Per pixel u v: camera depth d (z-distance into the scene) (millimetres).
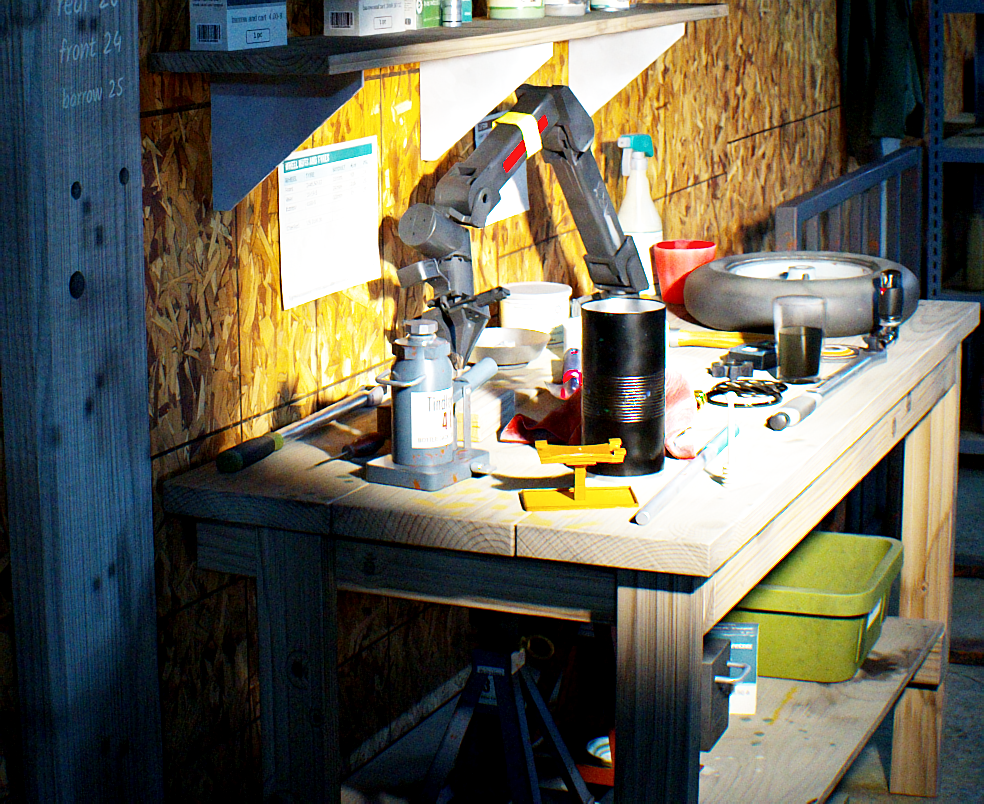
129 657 2345
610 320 2429
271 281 2750
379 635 3044
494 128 3088
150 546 2384
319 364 2870
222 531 2529
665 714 2238
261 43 2546
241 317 2683
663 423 2462
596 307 2515
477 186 2976
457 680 3293
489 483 2451
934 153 5701
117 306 2322
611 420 2437
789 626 3236
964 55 6798
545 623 3617
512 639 2586
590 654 2836
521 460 2555
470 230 3304
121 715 2330
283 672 2456
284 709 2459
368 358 2999
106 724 2302
